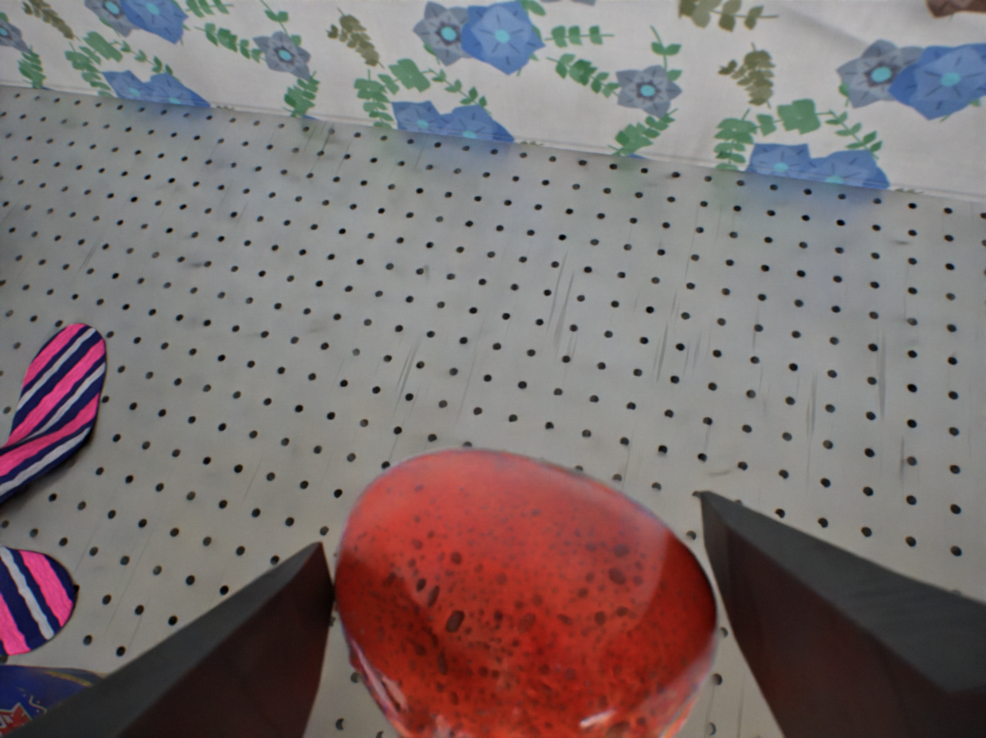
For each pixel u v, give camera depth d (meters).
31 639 0.435
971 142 0.468
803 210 0.525
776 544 0.085
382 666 0.097
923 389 0.450
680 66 0.477
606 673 0.086
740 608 0.094
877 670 0.062
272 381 0.505
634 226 0.534
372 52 0.538
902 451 0.433
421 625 0.093
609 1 0.448
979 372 0.451
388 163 0.592
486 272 0.529
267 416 0.493
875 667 0.063
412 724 0.094
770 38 0.441
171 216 0.591
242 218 0.581
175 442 0.491
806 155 0.517
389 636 0.096
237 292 0.546
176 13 0.553
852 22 0.417
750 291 0.497
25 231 0.602
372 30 0.519
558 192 0.557
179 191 0.603
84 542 0.463
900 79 0.441
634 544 0.095
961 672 0.055
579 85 0.515
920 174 0.504
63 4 0.576
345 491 0.461
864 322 0.477
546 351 0.493
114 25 0.583
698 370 0.474
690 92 0.494
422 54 0.527
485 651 0.088
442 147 0.593
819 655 0.073
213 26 0.556
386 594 0.098
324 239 0.561
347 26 0.522
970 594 0.392
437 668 0.090
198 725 0.076
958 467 0.425
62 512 0.475
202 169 0.613
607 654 0.086
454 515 0.100
